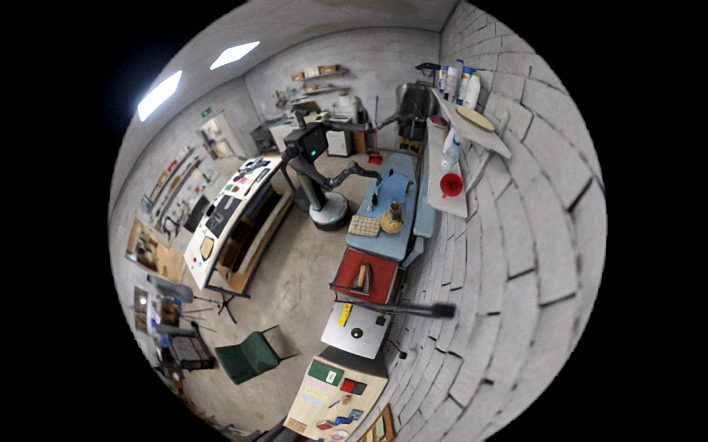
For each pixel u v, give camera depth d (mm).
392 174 1274
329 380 543
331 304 1595
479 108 371
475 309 280
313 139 1061
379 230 1011
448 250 641
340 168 2813
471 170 520
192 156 1579
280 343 1313
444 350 314
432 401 163
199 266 959
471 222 474
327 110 2560
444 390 168
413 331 665
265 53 951
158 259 1974
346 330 721
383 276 879
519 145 181
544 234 114
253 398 656
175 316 567
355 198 2377
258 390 797
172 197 1337
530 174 157
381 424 191
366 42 1040
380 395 484
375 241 985
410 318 824
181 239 1518
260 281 1762
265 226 1887
